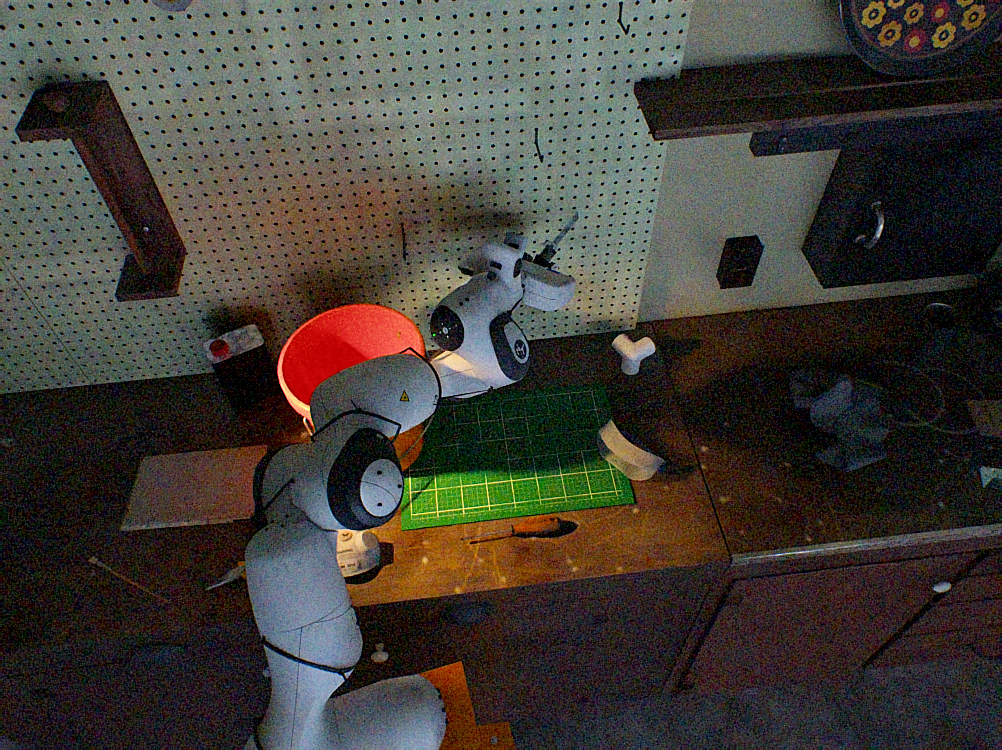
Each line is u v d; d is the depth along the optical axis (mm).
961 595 1680
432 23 1134
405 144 1287
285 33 1120
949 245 1506
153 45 1111
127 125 1194
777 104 1197
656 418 1578
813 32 1252
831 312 1763
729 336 1720
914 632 1851
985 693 2089
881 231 1390
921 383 1625
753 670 1943
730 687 2041
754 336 1719
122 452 1545
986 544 1468
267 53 1139
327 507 874
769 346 1699
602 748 2011
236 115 1210
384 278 1518
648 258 1602
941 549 1461
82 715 1583
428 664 1615
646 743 2018
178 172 1277
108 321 1518
